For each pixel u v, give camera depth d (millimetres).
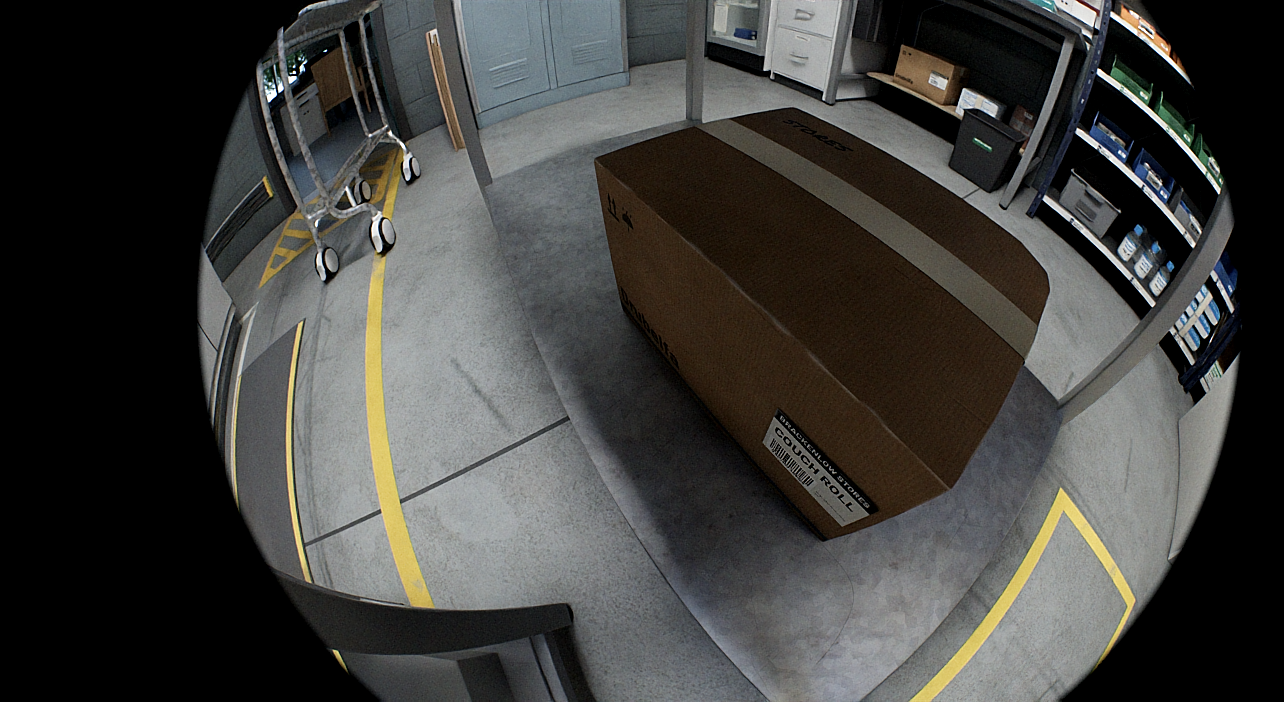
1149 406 628
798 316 222
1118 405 649
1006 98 1396
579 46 1562
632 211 320
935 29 1508
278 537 258
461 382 660
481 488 527
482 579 419
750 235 269
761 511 355
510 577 434
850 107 1840
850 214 293
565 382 442
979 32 1301
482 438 589
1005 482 361
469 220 1020
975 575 286
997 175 1257
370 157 1487
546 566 459
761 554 324
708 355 326
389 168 1342
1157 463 486
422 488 500
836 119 1670
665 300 350
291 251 929
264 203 932
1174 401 618
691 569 311
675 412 428
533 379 684
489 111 1517
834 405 207
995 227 312
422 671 151
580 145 1348
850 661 240
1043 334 823
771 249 260
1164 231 832
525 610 289
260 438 399
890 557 316
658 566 311
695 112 967
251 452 352
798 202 300
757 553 325
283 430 455
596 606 427
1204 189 480
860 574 306
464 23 1105
